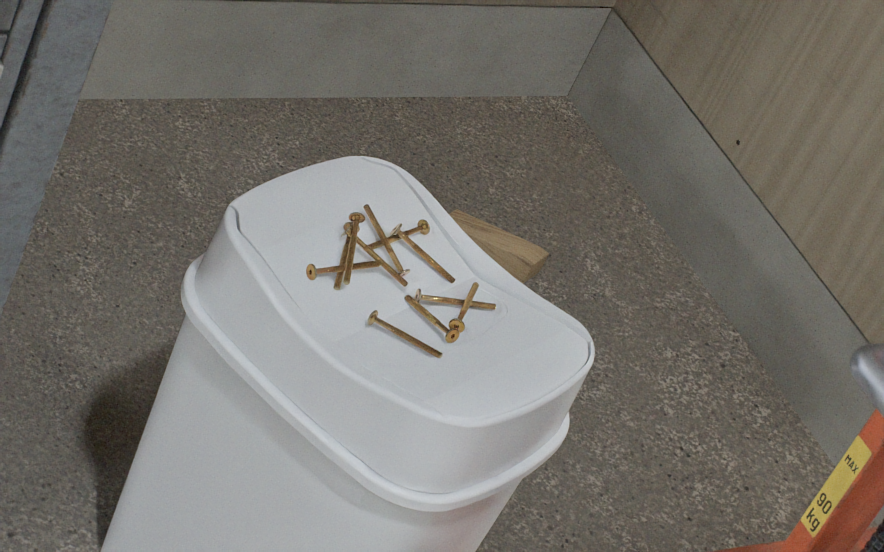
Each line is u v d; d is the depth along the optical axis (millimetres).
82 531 2321
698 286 3015
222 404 2082
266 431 2054
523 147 3102
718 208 2992
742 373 2912
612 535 2603
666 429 2776
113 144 2789
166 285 2638
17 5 1767
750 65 2930
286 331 1997
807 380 2875
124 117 2835
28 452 2373
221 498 2123
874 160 2764
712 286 3009
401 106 3068
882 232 2759
